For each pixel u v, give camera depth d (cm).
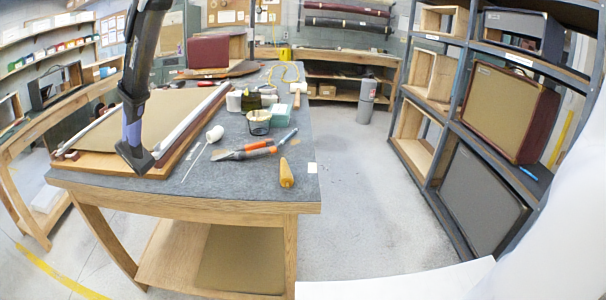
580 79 45.9
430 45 368.6
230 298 86.6
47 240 77.7
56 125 141.2
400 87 231.7
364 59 316.7
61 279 66.9
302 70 174.8
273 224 60.3
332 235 145.7
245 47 178.5
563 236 7.4
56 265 72.4
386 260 129.3
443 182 168.2
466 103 138.1
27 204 96.2
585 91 44.3
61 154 44.8
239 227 120.3
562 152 160.5
